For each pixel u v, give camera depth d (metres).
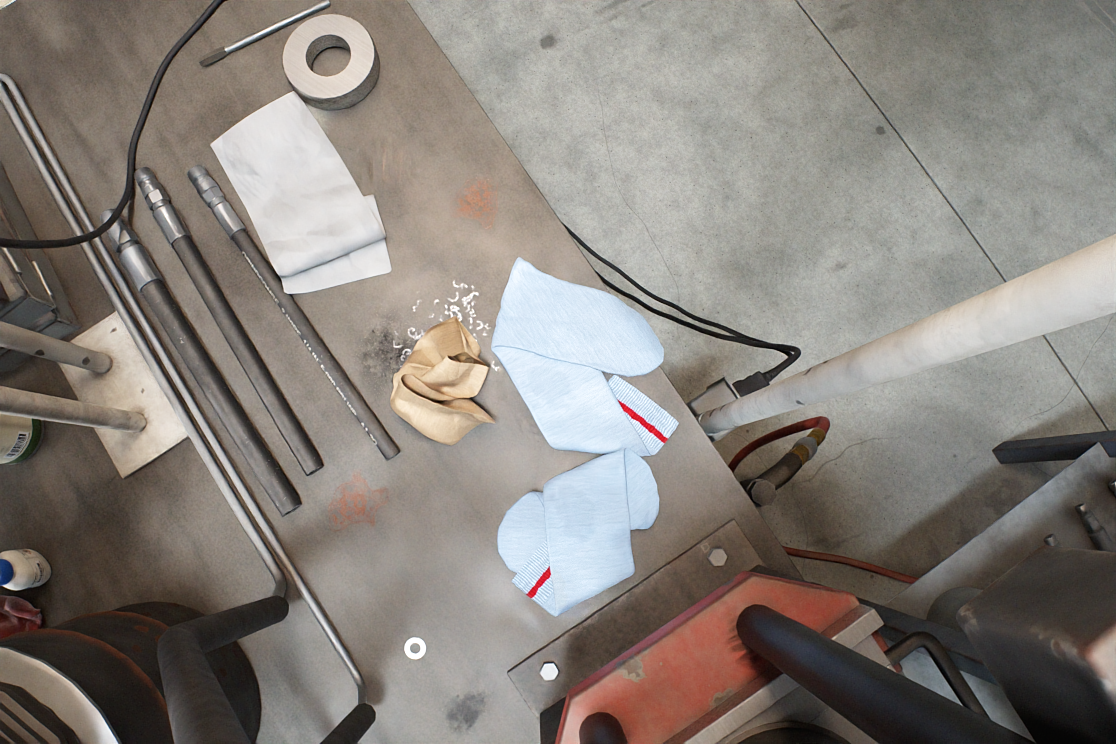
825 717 0.592
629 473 0.826
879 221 1.801
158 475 0.826
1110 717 0.227
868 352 0.435
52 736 0.489
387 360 0.843
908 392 1.751
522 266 0.838
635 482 0.825
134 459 0.823
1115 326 1.775
